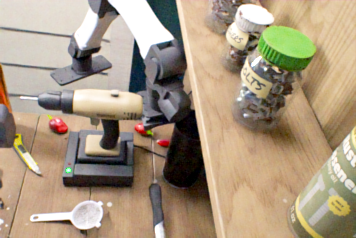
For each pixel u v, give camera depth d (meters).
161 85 0.749
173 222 0.858
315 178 0.325
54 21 1.190
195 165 0.861
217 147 0.412
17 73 1.336
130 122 1.053
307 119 0.481
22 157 0.884
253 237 0.341
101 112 0.750
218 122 0.441
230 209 0.357
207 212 0.897
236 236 0.338
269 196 0.378
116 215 0.840
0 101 0.832
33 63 1.304
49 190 0.850
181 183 0.910
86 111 0.744
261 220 0.356
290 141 0.444
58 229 0.790
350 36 0.436
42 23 1.190
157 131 1.051
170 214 0.871
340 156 0.287
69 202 0.839
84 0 1.150
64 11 1.169
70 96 0.738
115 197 0.872
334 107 0.457
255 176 0.393
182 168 0.865
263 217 0.359
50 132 0.968
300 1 0.558
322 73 0.487
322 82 0.486
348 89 0.433
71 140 0.913
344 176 0.281
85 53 1.058
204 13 0.625
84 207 0.838
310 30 0.524
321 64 0.491
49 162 0.903
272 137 0.442
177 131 0.800
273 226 0.354
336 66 0.458
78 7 1.164
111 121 0.790
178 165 0.862
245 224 0.349
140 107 0.769
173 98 0.742
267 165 0.408
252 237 0.341
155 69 0.719
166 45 0.753
